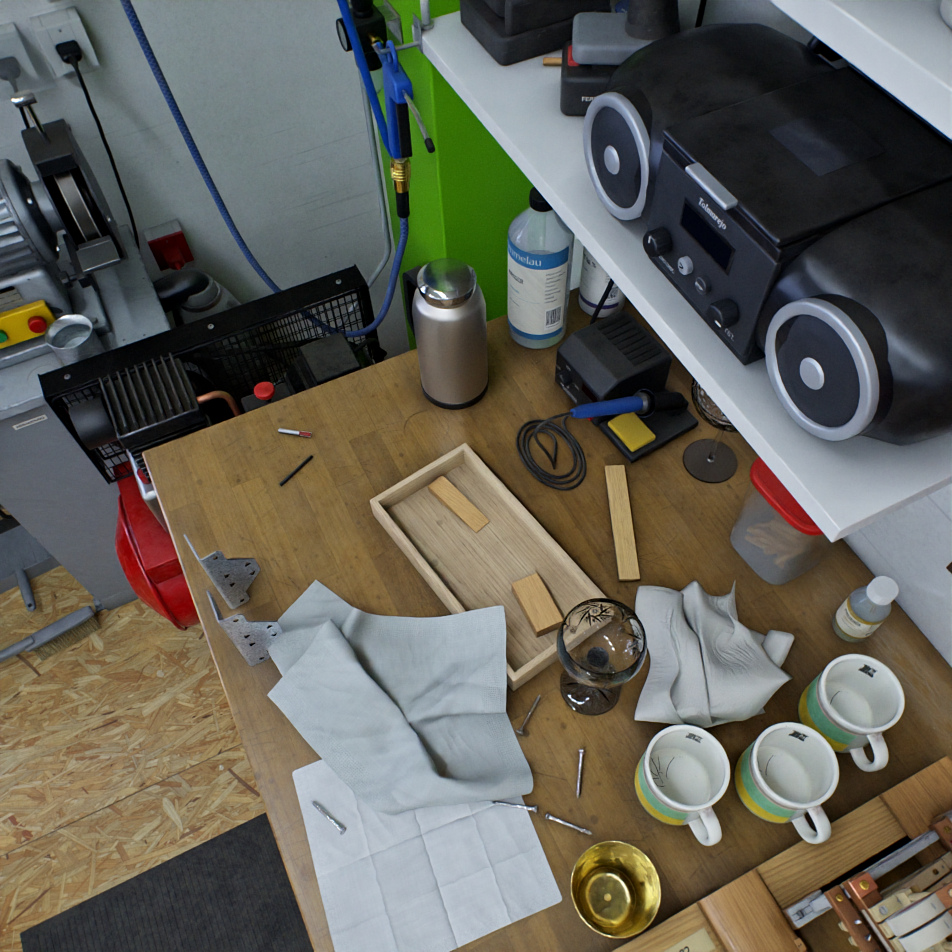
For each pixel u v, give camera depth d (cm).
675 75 66.2
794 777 88.1
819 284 55.9
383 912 82.6
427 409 116.1
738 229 58.7
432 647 97.1
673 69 66.6
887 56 40.1
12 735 184.1
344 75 167.3
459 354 106.5
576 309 125.7
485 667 91.8
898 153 59.3
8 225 127.0
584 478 109.6
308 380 143.6
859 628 93.2
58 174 125.7
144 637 195.9
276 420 115.6
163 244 172.7
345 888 83.9
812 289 56.1
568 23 89.2
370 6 114.8
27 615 199.4
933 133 60.9
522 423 114.5
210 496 109.1
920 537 91.8
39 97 145.3
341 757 89.9
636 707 93.2
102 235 134.3
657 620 94.7
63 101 147.5
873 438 59.9
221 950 160.6
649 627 95.5
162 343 137.1
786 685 94.2
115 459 161.5
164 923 163.3
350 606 99.6
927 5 41.5
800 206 56.5
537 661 92.6
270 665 96.6
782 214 56.1
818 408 58.8
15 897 166.7
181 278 155.1
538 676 95.3
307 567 103.3
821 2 42.4
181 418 127.8
